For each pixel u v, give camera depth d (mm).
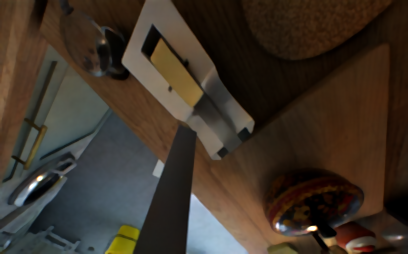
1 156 311
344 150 235
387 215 360
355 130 214
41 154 558
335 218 208
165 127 243
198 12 160
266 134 224
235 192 306
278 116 210
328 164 253
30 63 208
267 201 249
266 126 217
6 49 187
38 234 1968
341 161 248
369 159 243
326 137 223
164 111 227
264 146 236
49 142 556
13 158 419
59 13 165
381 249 466
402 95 200
